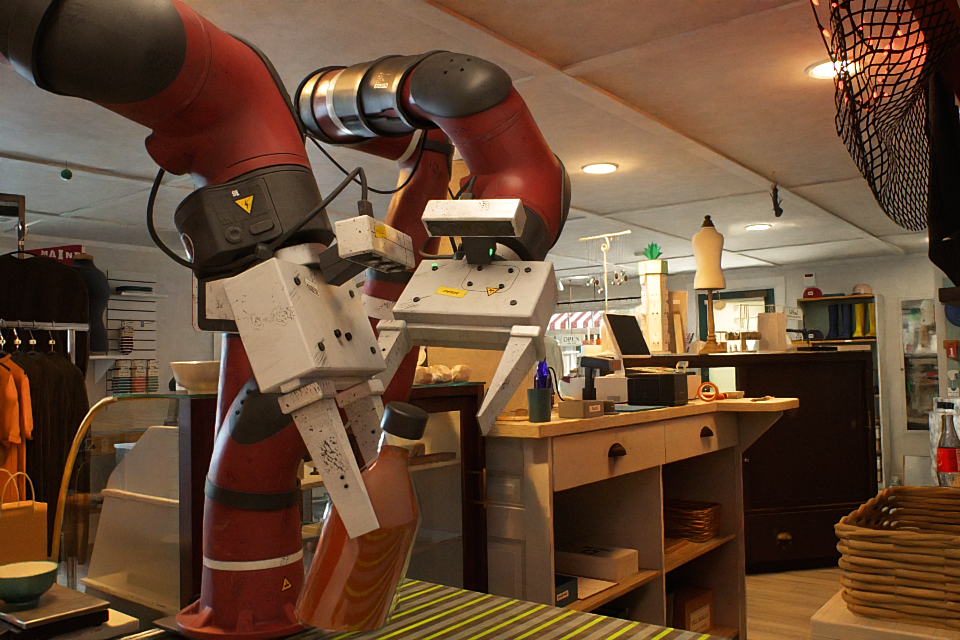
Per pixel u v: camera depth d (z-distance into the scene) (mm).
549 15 2278
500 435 2263
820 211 5302
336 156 3754
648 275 4611
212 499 1057
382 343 702
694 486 3512
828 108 3166
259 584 1058
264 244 556
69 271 3181
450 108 793
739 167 4053
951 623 979
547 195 817
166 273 6427
